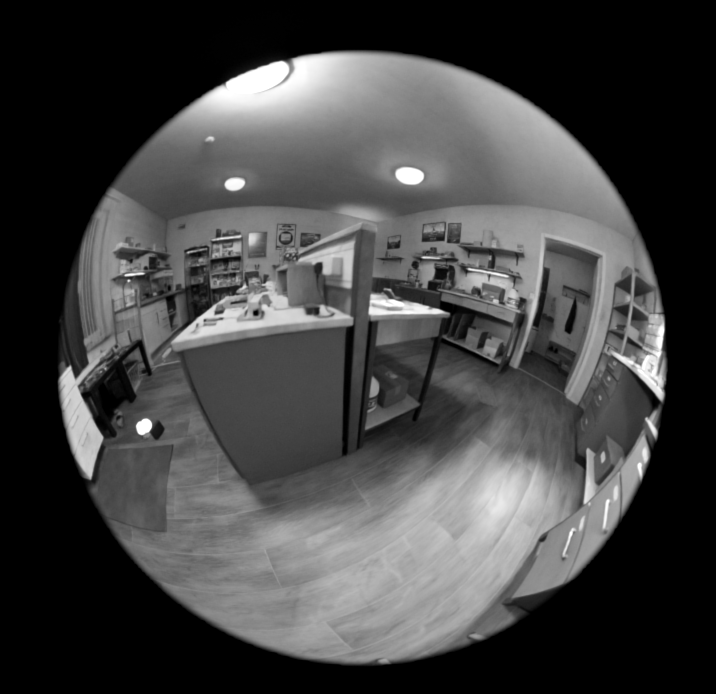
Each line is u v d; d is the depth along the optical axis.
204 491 0.514
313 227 3.515
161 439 0.638
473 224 2.182
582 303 1.834
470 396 1.490
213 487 0.556
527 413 1.229
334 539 0.493
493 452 0.901
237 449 0.543
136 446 0.466
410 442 1.021
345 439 0.879
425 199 2.360
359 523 0.571
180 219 1.736
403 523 0.571
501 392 1.560
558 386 1.694
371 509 0.637
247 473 0.609
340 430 0.802
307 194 2.459
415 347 2.520
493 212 1.797
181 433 0.757
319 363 0.601
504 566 0.245
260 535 0.436
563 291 2.220
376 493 0.715
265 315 0.556
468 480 0.747
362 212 3.507
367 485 0.753
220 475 0.632
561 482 0.515
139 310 0.989
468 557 0.362
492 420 1.185
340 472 0.810
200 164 0.679
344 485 0.744
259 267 3.312
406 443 1.013
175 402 0.973
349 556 0.428
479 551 0.372
